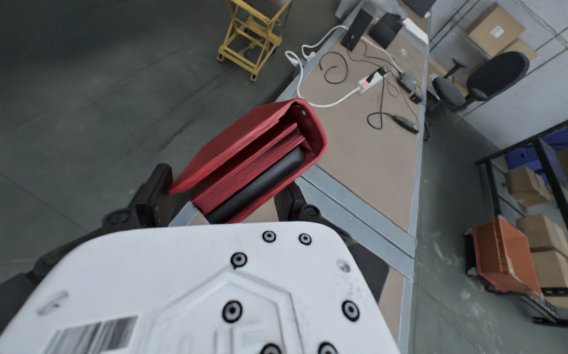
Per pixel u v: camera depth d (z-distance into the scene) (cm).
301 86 94.8
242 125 16.9
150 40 184.4
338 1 396.2
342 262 7.6
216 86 190.7
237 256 6.6
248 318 5.3
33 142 120.2
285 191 13.1
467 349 172.2
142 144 143.2
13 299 6.5
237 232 7.5
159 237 6.8
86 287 5.2
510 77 223.0
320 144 13.1
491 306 204.0
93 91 146.0
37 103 129.5
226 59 211.0
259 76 219.0
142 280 5.6
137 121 148.7
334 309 5.9
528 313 220.4
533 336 208.4
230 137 14.9
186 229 7.2
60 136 126.6
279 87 223.7
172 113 162.0
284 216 13.2
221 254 6.6
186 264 6.1
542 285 203.0
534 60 292.5
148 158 140.7
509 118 350.8
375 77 119.2
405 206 86.7
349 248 10.9
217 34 222.2
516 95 326.6
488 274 193.1
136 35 180.9
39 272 7.1
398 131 110.0
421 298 176.6
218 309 5.4
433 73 320.8
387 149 99.3
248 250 6.9
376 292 9.0
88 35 163.2
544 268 208.6
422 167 262.5
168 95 167.5
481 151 351.3
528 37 280.6
